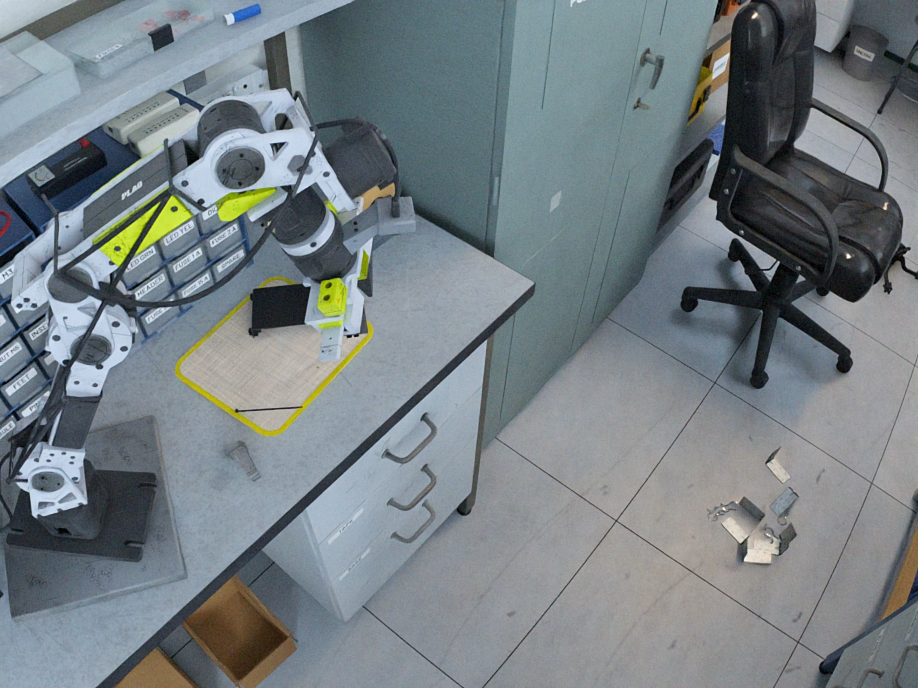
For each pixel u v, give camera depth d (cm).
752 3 156.0
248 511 90.0
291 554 133.7
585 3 104.2
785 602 167.0
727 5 187.8
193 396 101.3
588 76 118.9
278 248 121.8
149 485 89.3
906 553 161.9
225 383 102.7
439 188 125.7
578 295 180.9
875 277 175.2
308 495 92.5
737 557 175.7
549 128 118.3
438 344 109.1
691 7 140.4
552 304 167.3
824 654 156.9
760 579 171.5
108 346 62.3
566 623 164.6
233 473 93.5
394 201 65.3
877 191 192.7
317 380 103.7
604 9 110.1
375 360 106.7
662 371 215.4
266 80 123.7
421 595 168.5
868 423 204.0
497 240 125.4
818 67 364.3
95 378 65.9
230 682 151.4
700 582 171.4
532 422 202.2
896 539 177.5
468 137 112.9
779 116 186.1
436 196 127.7
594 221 161.3
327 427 98.9
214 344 107.4
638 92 141.9
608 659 158.6
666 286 239.2
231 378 103.3
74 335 60.0
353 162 61.0
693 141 210.4
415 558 174.8
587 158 138.5
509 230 127.2
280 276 117.5
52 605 77.3
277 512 90.1
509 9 91.7
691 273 243.9
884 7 349.8
